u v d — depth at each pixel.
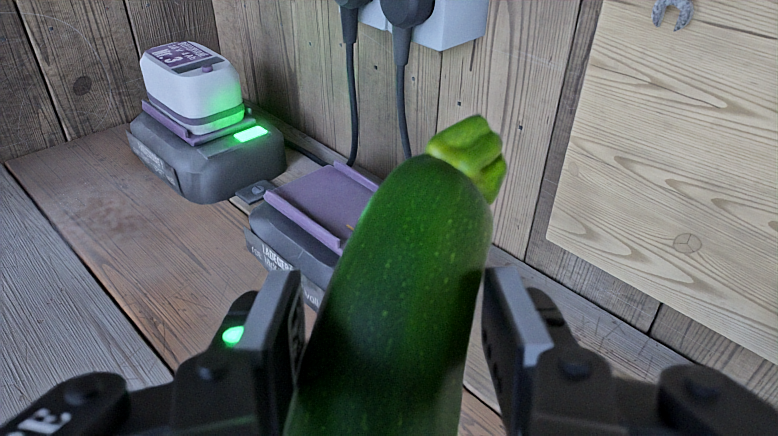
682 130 0.368
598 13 0.397
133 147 0.665
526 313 0.111
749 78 0.327
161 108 0.624
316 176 0.546
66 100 0.702
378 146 0.646
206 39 0.796
